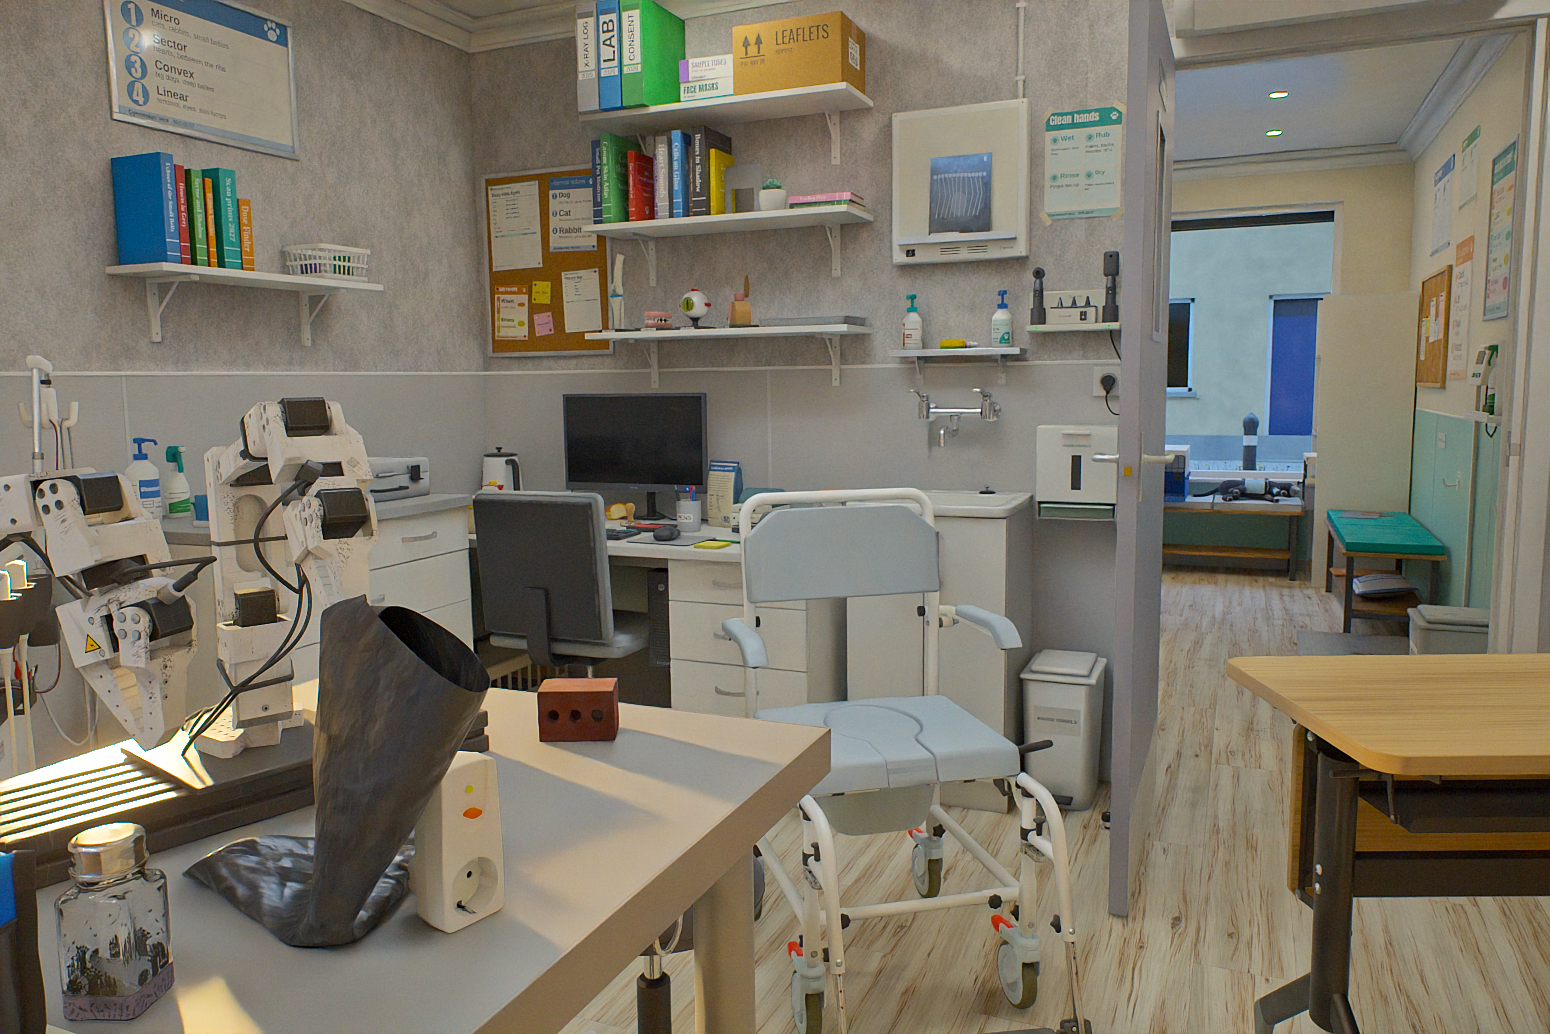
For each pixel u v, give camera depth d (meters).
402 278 3.664
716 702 3.133
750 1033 1.085
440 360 3.850
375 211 3.541
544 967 0.678
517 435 4.033
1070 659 3.171
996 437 3.343
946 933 2.425
